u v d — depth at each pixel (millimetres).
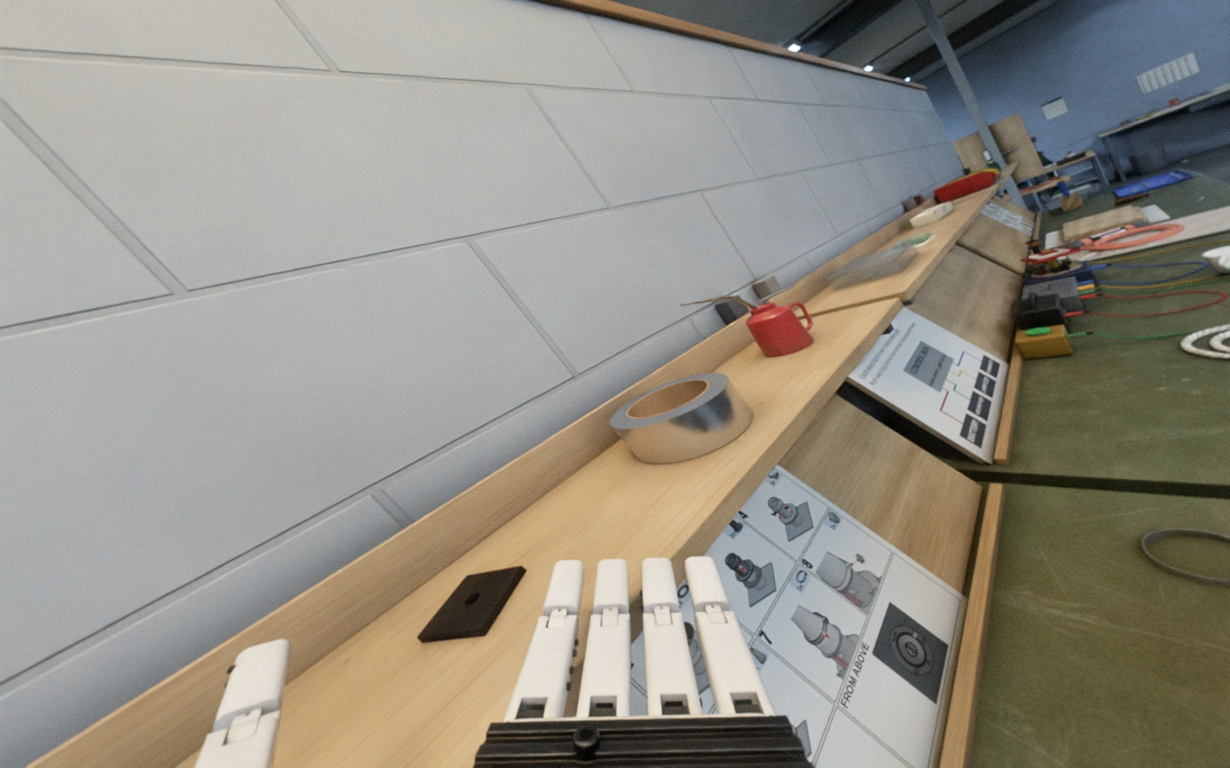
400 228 383
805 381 373
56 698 214
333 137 368
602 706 123
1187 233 1186
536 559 264
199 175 305
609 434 420
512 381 409
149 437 257
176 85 311
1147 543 433
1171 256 1083
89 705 220
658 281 575
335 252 345
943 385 754
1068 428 639
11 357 234
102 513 239
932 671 388
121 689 227
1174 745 297
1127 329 837
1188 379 637
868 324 464
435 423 357
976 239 1558
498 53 509
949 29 4686
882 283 642
